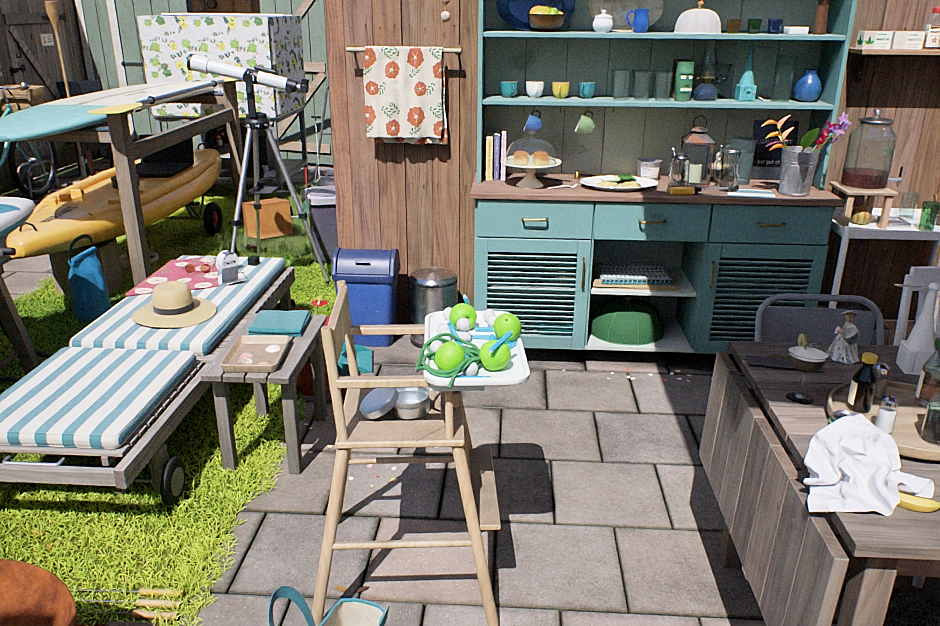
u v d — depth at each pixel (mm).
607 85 3692
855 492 1531
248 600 2293
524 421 3286
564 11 3537
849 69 3619
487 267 3607
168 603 2254
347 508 2713
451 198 3958
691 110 3712
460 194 3948
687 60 3545
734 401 2074
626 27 3526
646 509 2721
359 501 2751
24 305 4473
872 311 2473
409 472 2923
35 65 7390
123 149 4250
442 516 2674
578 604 2288
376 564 2444
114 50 8157
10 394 2705
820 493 1554
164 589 2305
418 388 2214
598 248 3993
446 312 2297
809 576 1525
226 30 6226
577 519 2665
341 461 2041
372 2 3634
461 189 3938
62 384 2781
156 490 2696
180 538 2529
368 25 3672
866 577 1480
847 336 2109
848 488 1532
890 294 4010
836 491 1557
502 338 1971
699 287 3604
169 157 5698
